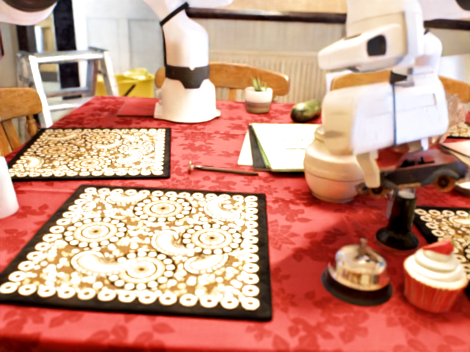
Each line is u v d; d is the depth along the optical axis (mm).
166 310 456
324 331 441
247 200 709
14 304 459
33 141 949
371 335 438
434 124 552
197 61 1087
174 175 808
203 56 1095
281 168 807
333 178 686
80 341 419
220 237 597
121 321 445
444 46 2716
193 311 456
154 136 1013
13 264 522
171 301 470
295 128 1059
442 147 1015
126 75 3513
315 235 619
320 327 446
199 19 2705
